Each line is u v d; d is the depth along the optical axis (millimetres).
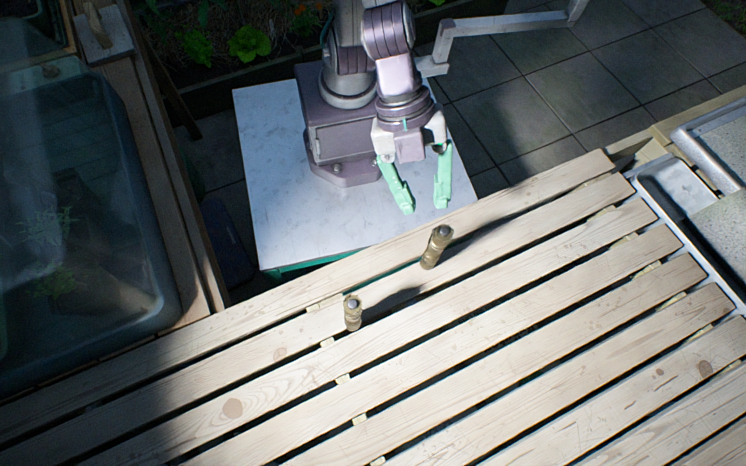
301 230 890
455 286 647
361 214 910
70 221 554
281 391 577
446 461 544
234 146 1713
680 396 1033
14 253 634
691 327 627
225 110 1798
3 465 533
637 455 551
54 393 571
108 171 698
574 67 1944
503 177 1674
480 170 1686
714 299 647
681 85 1906
